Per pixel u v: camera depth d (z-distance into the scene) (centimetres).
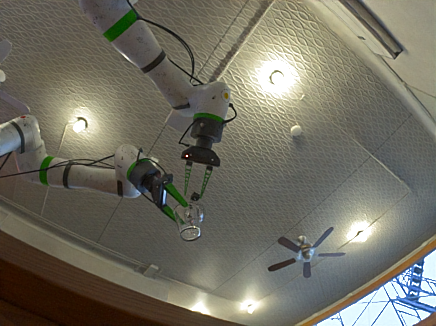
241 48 245.4
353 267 438.3
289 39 239.8
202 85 80.4
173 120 236.9
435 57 138.4
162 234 384.1
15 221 363.7
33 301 25.8
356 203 352.2
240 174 324.4
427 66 159.8
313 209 356.9
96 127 290.3
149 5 223.6
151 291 425.0
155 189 79.4
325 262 425.9
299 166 318.0
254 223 370.4
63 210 362.4
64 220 373.9
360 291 472.4
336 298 499.8
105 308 25.4
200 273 438.2
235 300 490.8
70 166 92.1
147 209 357.0
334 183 332.5
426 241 407.5
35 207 361.3
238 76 260.3
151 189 81.7
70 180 91.5
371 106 274.6
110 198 347.3
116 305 25.6
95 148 305.2
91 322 27.8
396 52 175.6
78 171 92.7
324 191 339.6
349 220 370.5
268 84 264.3
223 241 391.4
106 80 261.3
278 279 450.4
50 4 218.1
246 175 325.2
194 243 394.3
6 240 23.1
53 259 25.1
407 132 291.2
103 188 93.3
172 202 349.5
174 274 441.1
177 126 240.1
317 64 252.0
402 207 359.2
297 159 312.6
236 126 289.9
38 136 87.7
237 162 315.0
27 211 366.7
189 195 342.7
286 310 520.0
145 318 26.4
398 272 424.4
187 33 237.9
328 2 173.1
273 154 308.9
